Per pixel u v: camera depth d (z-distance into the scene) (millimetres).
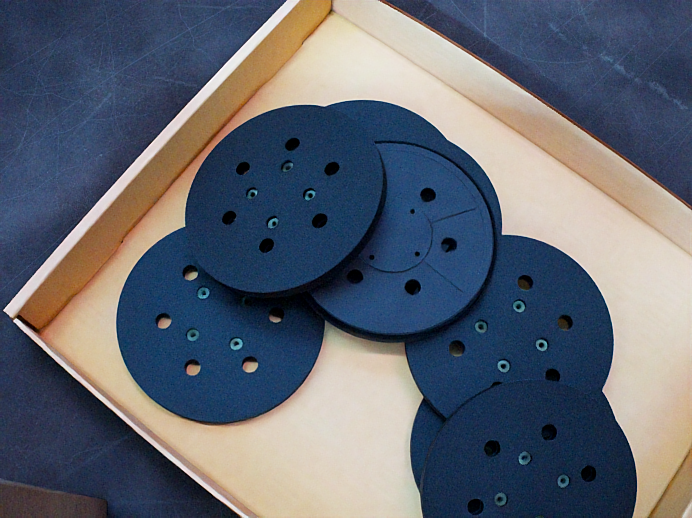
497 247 616
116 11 714
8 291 634
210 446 597
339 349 620
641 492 588
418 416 591
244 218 606
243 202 612
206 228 614
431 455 556
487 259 599
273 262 582
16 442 598
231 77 636
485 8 718
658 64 704
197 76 693
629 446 562
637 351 621
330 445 598
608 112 688
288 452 596
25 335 623
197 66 696
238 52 638
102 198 599
